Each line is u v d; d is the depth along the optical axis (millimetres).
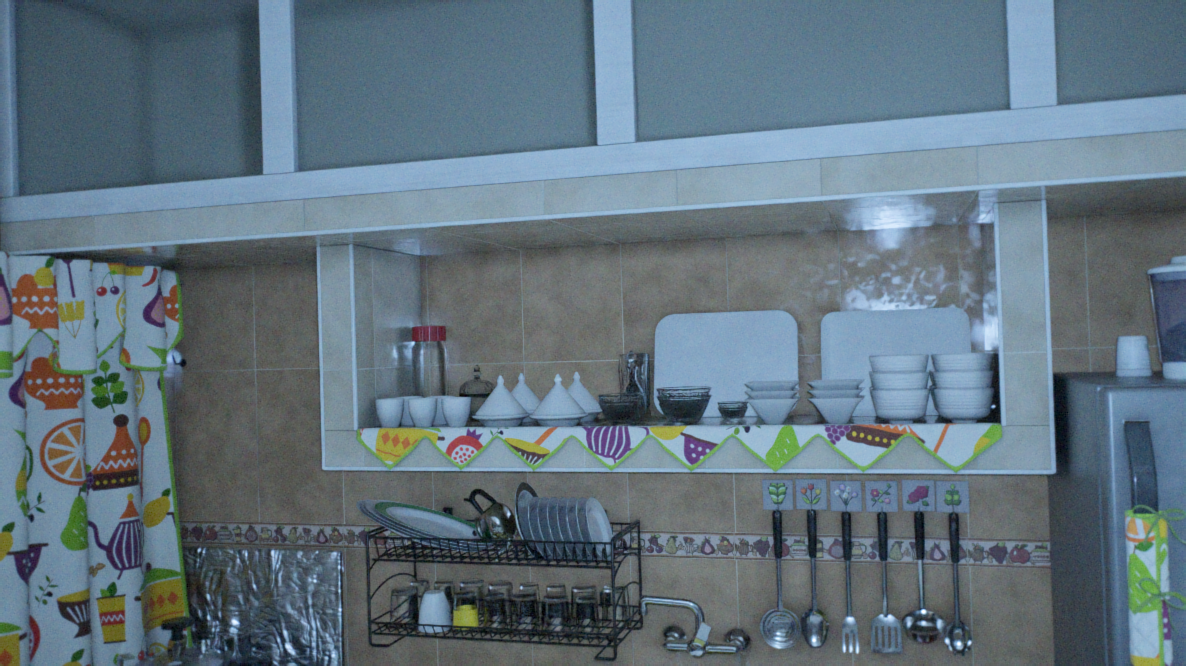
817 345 2274
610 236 2225
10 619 2121
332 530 2611
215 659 2454
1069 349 2129
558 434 2081
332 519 2611
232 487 2695
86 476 2425
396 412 2248
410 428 2181
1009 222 1847
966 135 1670
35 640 2260
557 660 2439
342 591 2544
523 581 2465
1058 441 1921
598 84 1847
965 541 2184
